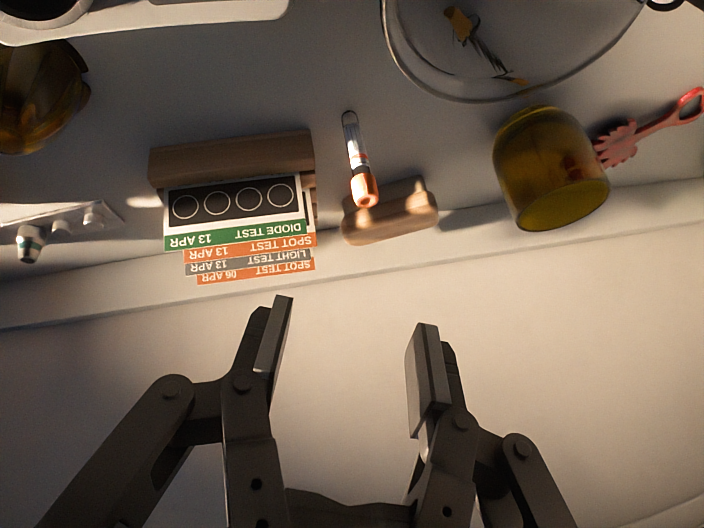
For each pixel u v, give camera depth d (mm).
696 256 438
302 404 389
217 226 291
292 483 361
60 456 372
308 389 394
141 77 238
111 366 408
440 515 87
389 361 403
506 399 385
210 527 347
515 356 401
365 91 280
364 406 386
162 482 103
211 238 288
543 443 367
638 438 363
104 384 400
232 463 88
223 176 295
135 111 261
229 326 422
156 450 92
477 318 417
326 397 391
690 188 458
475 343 407
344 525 87
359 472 363
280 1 177
